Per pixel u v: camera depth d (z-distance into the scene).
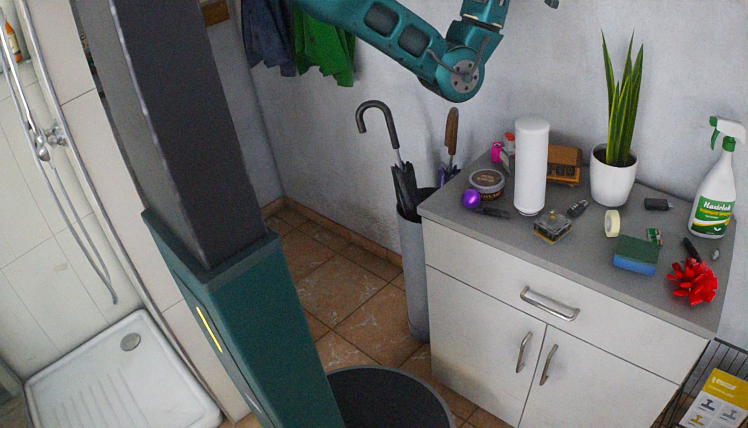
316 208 2.325
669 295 0.616
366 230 2.051
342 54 1.412
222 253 0.492
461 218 0.953
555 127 1.067
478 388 1.188
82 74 0.808
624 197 0.839
